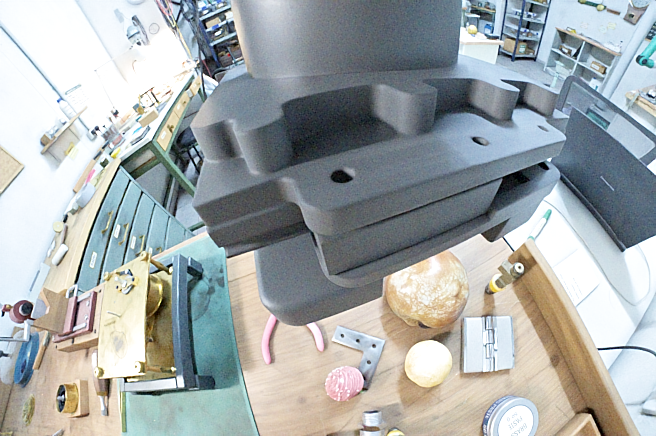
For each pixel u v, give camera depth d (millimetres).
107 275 222
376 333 243
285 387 220
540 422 130
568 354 154
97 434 159
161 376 187
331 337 249
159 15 1054
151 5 952
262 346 245
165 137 974
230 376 231
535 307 211
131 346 165
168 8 1059
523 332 200
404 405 190
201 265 327
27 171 438
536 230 404
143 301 197
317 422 192
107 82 1055
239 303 291
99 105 983
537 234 404
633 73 1163
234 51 2315
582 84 443
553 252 378
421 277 211
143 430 177
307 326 261
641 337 180
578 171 388
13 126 354
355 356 232
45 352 254
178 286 254
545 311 195
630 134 326
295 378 226
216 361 244
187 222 1691
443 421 169
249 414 201
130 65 1233
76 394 181
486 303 233
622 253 306
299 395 213
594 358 117
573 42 1821
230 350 252
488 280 248
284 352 246
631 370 150
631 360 165
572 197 436
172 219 1144
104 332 177
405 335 235
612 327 236
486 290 236
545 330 191
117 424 177
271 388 221
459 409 173
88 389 209
